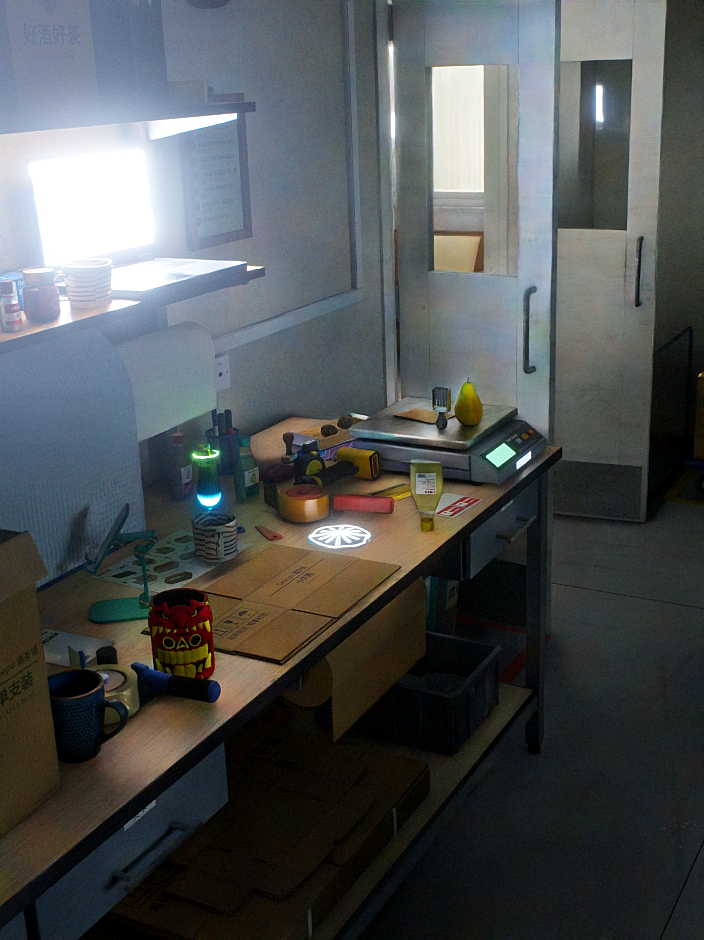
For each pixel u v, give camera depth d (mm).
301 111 3310
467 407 2865
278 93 3201
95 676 1751
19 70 2064
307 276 3441
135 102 2343
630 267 4607
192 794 1826
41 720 1615
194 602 1897
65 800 1646
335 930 2360
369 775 2737
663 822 2993
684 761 3248
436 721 2914
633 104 4427
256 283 3218
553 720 3473
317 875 2405
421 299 3869
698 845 2902
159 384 2518
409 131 3726
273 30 3146
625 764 3244
